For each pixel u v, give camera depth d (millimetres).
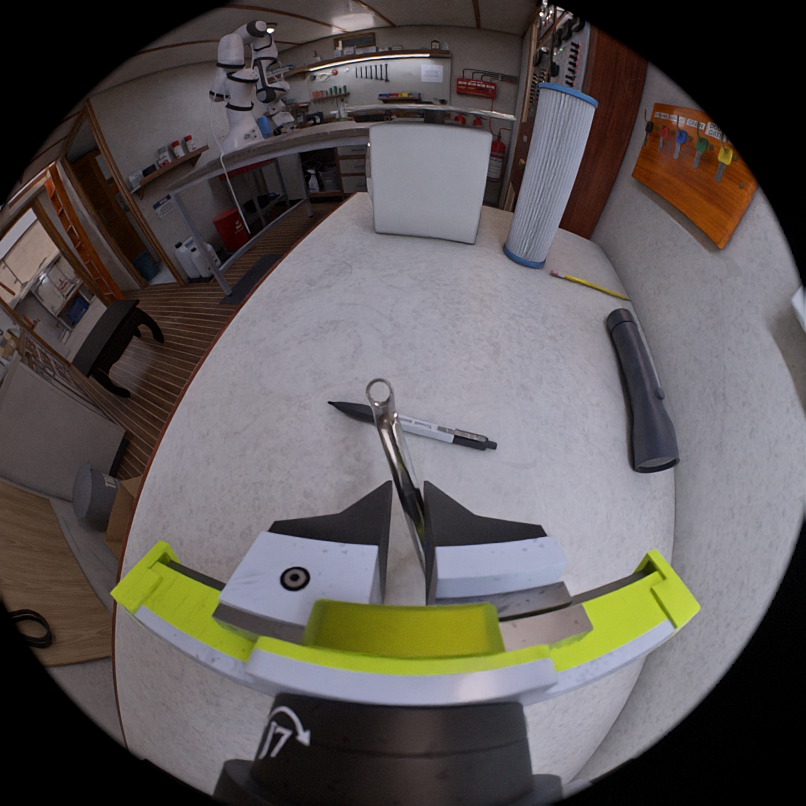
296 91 1206
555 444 179
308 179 2117
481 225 339
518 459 176
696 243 106
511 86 853
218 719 71
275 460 184
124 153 499
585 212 336
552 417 189
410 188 253
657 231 172
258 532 160
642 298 235
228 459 185
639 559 124
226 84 302
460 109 136
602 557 133
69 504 564
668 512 135
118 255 1376
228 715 76
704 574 66
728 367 90
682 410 156
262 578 51
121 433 972
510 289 261
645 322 232
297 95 1257
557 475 168
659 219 160
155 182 902
